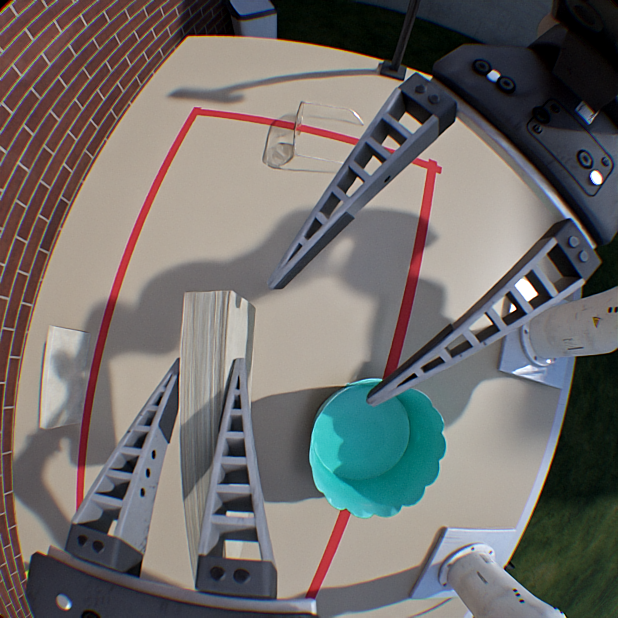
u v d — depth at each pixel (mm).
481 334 121
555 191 96
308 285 543
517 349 525
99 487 91
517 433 515
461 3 1400
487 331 119
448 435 513
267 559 75
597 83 55
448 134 604
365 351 530
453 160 593
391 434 508
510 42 1555
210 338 146
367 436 506
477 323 543
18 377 854
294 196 567
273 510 486
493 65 88
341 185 129
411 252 558
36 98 561
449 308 545
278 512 485
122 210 555
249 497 98
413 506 492
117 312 526
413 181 580
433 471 397
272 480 494
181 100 600
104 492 93
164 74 615
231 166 573
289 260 139
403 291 547
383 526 485
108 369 511
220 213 558
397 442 507
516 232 574
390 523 486
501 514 489
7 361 786
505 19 1355
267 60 624
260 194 566
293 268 138
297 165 577
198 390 145
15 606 475
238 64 621
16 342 828
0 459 723
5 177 590
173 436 499
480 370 531
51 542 438
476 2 1327
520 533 483
